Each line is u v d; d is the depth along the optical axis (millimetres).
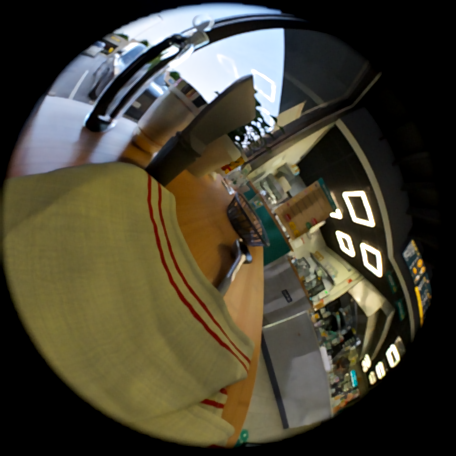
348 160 1270
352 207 1799
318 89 945
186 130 98
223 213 302
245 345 89
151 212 95
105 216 54
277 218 5132
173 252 106
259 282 246
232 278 143
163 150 110
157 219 101
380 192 889
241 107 97
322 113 753
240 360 64
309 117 806
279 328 1546
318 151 1913
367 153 853
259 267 304
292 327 1445
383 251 1142
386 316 745
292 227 1300
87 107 65
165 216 116
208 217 217
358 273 2314
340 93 667
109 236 52
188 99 107
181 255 114
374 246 1413
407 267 542
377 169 836
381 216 1031
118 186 66
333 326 2445
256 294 201
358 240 1994
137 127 124
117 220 61
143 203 88
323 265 3665
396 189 729
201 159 242
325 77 623
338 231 2948
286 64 899
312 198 1208
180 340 54
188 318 70
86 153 64
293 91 1451
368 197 1209
